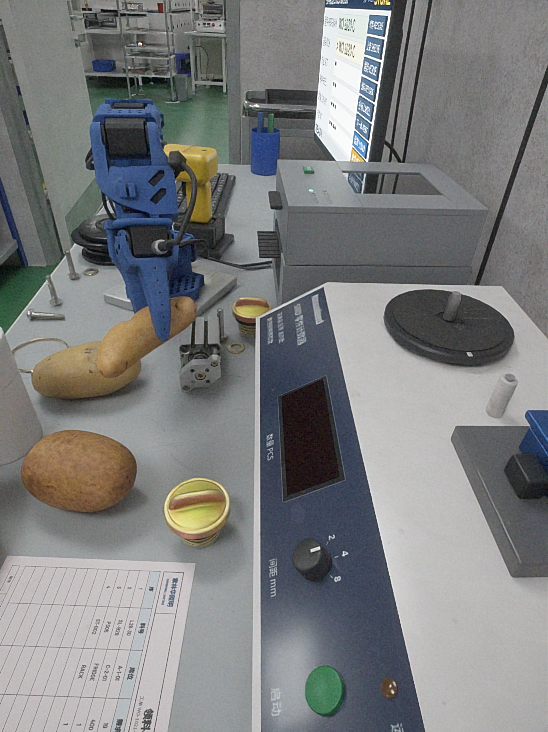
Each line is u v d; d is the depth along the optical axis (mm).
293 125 1387
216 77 7383
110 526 384
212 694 294
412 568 270
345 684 241
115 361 352
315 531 314
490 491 296
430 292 504
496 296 537
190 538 345
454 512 301
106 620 325
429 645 237
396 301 487
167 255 379
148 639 317
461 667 230
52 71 2220
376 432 355
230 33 1777
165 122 5200
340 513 314
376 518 298
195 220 782
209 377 511
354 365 421
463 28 841
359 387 397
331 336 465
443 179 633
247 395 519
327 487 335
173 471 431
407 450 342
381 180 669
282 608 287
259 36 1790
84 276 723
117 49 7306
